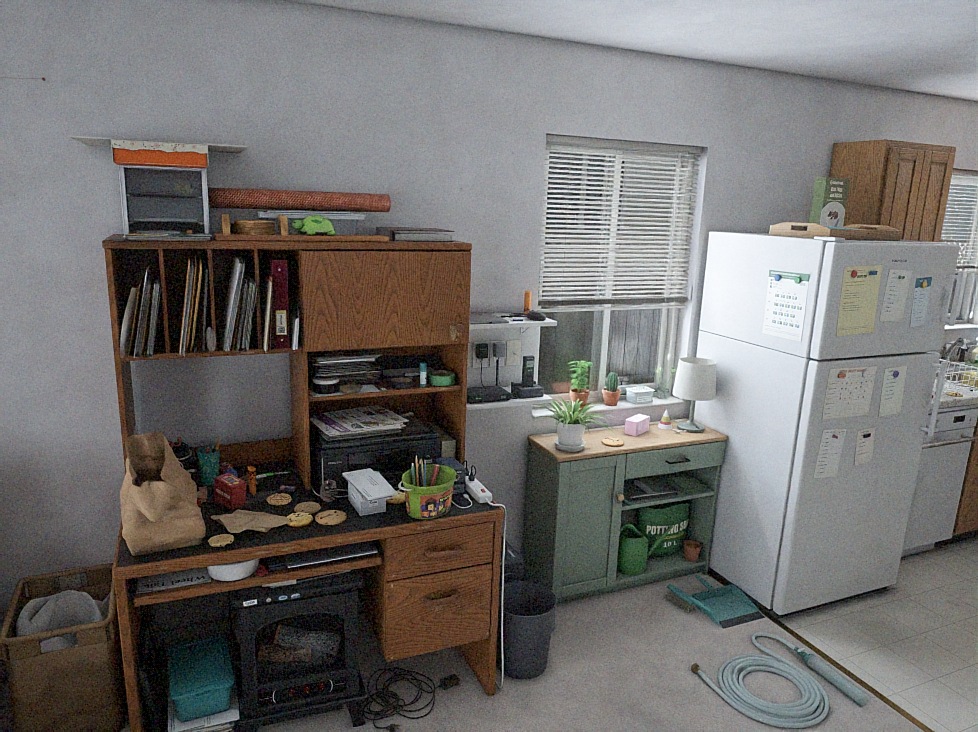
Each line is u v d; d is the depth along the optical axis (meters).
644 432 3.291
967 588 3.415
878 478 3.110
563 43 2.851
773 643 2.929
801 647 2.908
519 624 2.577
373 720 2.410
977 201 4.296
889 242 2.885
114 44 2.244
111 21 2.227
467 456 3.115
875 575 3.268
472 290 2.941
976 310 4.410
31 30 2.150
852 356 2.862
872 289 2.815
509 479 3.232
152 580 2.072
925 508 3.555
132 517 1.965
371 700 2.501
